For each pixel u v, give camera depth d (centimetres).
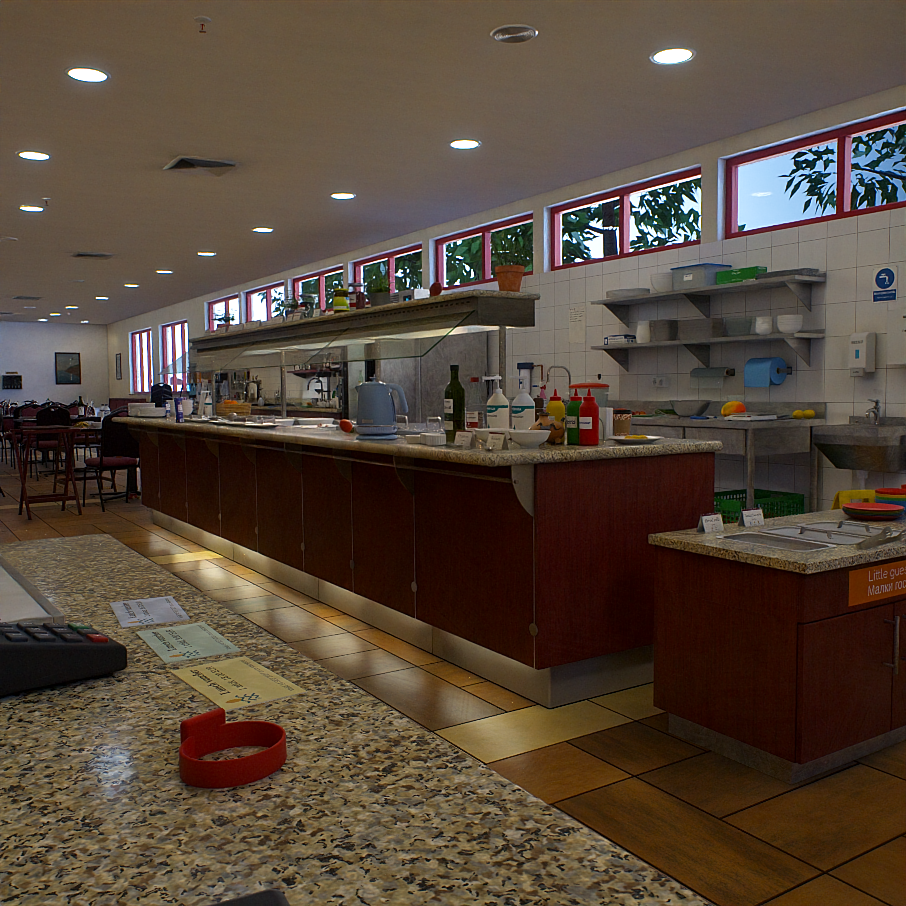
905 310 489.6
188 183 719.5
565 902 36.6
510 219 821.5
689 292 597.7
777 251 571.9
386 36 423.2
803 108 539.8
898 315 493.1
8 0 380.3
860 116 521.0
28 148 611.5
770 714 249.2
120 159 642.9
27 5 385.4
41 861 40.2
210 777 47.3
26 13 393.5
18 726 56.5
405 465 350.6
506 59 454.4
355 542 409.9
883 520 308.0
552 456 293.9
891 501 322.5
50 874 39.1
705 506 338.8
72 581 99.6
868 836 219.3
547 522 297.3
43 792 47.2
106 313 1912.4
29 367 2133.2
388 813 44.5
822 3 391.3
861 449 493.1
